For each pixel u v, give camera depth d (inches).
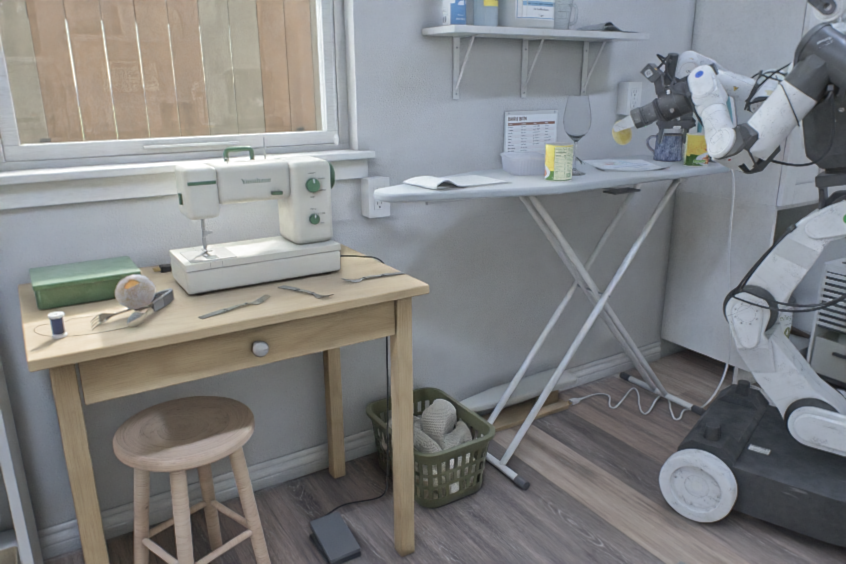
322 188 61.46
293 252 60.23
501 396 92.15
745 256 98.67
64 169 60.72
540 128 88.81
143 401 69.65
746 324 72.06
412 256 83.19
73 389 46.90
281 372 77.43
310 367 79.33
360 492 78.67
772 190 93.55
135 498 59.55
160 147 65.98
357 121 74.71
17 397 63.14
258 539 62.26
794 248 68.52
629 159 91.66
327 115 75.09
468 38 79.71
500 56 82.80
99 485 69.37
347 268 64.98
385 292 57.63
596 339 105.90
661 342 115.30
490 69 82.49
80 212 62.10
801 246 67.85
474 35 74.98
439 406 81.49
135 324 49.39
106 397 48.40
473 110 82.65
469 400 91.04
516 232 91.37
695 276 106.63
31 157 60.91
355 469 83.31
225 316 51.94
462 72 78.70
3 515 65.08
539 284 96.17
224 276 57.36
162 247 66.82
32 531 59.45
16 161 60.78
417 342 86.95
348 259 68.23
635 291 108.12
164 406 61.94
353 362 82.41
